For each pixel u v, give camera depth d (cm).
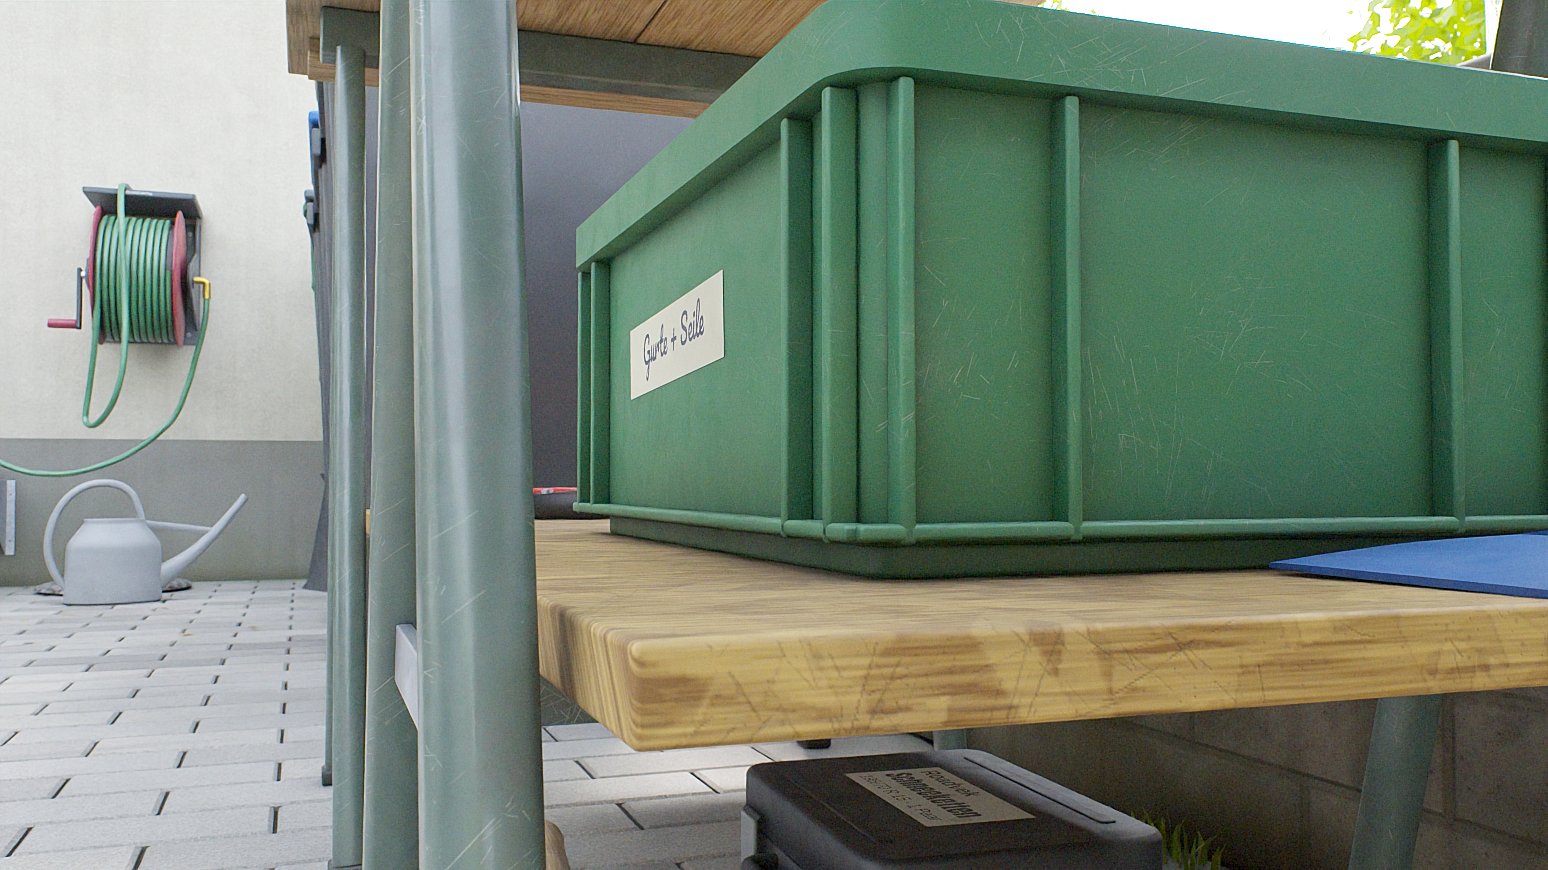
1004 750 133.3
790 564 45.2
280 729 158.1
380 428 46.6
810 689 24.6
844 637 24.9
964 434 38.3
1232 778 100.7
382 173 45.0
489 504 28.0
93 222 342.8
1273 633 28.3
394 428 46.6
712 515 48.1
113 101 379.9
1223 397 41.6
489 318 29.1
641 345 62.1
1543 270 46.5
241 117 391.7
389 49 44.1
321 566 354.6
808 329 41.2
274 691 184.7
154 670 207.7
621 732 24.1
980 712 25.8
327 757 127.3
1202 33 40.4
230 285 389.1
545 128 163.9
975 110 38.8
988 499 38.5
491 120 30.4
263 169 393.3
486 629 27.3
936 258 38.2
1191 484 41.1
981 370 38.6
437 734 26.6
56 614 295.9
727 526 46.3
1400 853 68.4
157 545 321.6
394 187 44.9
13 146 370.7
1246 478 41.8
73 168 375.8
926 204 38.1
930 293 38.1
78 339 374.8
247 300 390.6
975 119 38.8
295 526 393.3
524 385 29.2
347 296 107.0
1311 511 42.6
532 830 26.6
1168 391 40.9
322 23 112.5
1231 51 40.7
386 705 48.6
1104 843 77.0
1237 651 28.0
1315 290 43.0
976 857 74.5
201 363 385.8
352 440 104.1
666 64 123.0
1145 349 40.6
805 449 41.1
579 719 38.9
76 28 377.2
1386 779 67.8
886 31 36.9
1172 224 41.1
